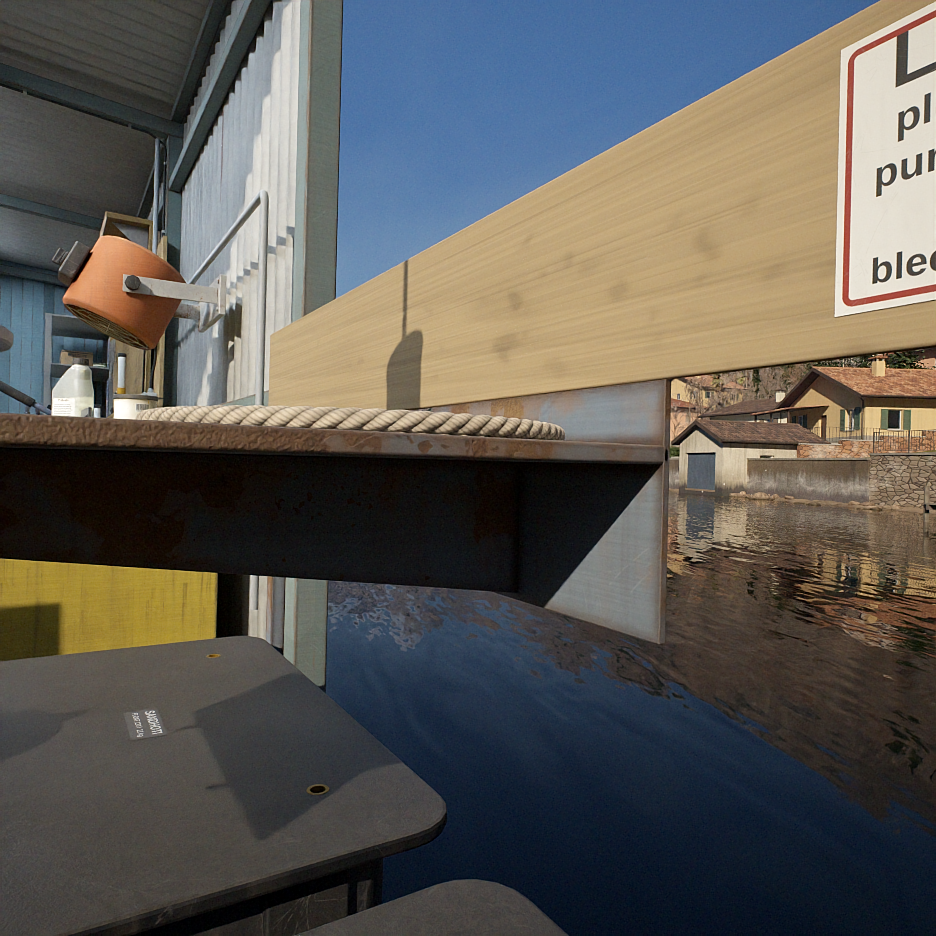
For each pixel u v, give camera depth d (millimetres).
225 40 1997
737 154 321
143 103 2654
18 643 1365
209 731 624
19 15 2190
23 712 659
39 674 773
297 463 383
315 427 280
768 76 308
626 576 377
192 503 355
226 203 1932
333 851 438
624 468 380
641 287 372
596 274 403
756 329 310
